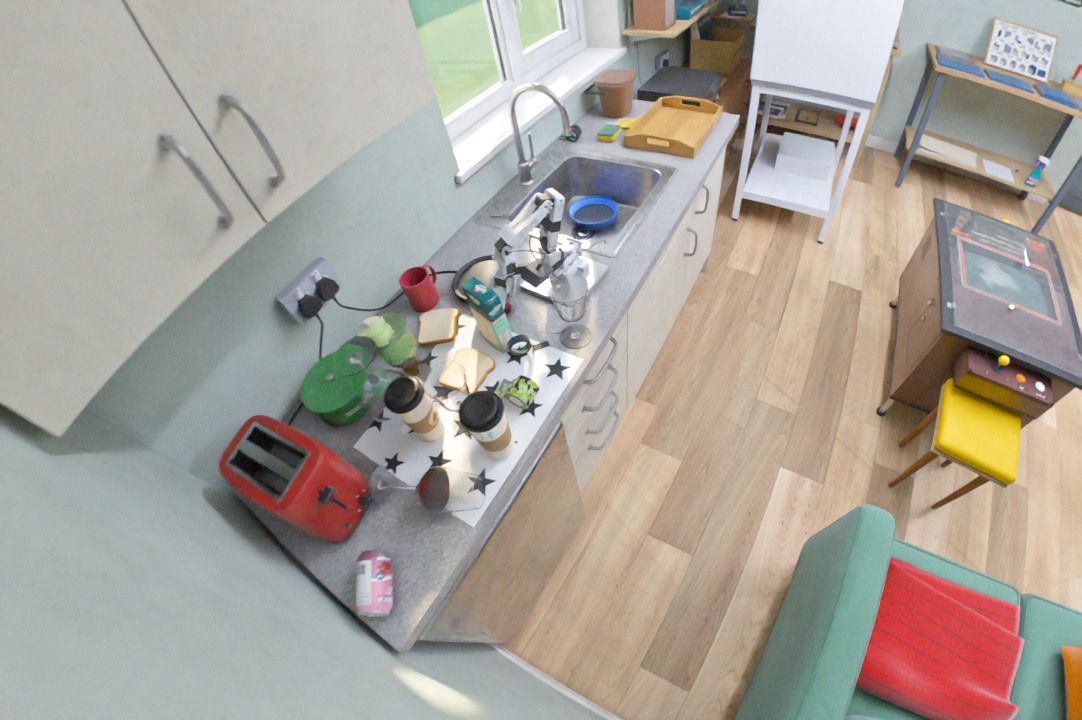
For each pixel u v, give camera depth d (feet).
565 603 4.857
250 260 2.682
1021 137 6.845
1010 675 2.329
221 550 1.948
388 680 1.871
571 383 3.121
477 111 4.723
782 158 7.715
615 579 4.932
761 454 5.511
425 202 3.915
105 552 1.097
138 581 1.120
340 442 3.132
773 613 4.361
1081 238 6.612
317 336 3.418
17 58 0.765
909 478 4.876
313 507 2.309
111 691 0.644
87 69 0.964
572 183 5.247
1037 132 6.521
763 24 5.194
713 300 7.181
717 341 6.685
